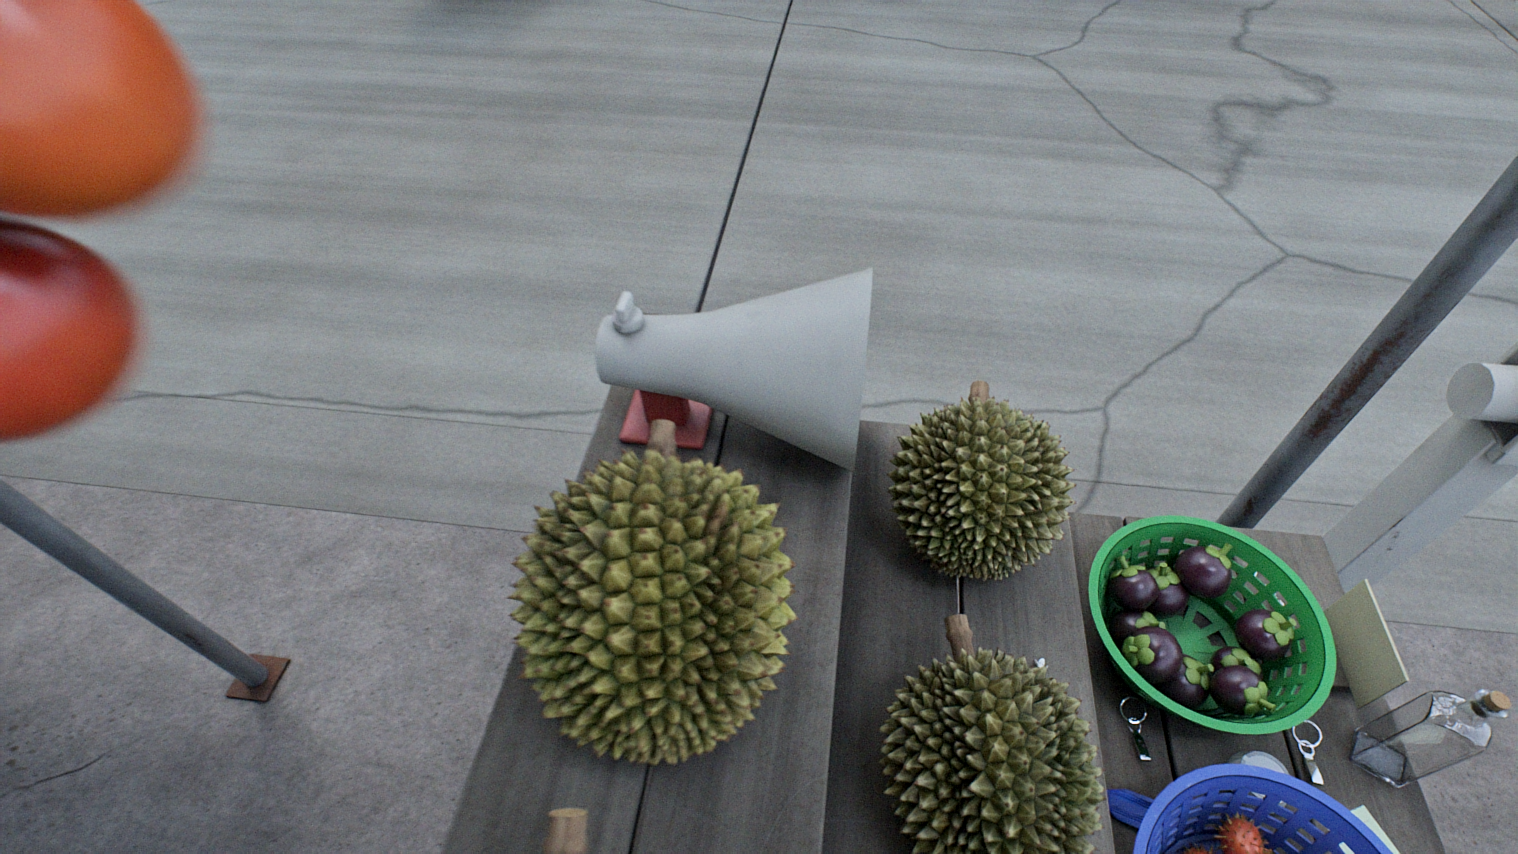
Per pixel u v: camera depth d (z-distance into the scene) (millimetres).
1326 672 771
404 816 1467
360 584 1794
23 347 119
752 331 587
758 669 439
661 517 439
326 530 1892
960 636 632
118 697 1612
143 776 1508
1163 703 750
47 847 1421
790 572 609
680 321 619
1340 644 858
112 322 129
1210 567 846
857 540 803
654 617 410
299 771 1518
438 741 1560
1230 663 818
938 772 535
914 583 770
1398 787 784
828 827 623
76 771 1512
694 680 415
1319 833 700
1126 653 803
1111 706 840
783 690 547
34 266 119
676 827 487
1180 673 803
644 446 693
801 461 682
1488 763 1540
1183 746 810
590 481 482
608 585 417
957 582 773
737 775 509
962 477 668
